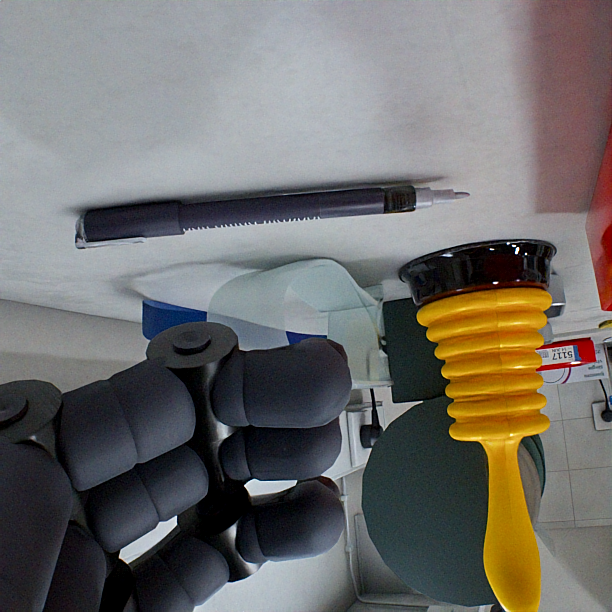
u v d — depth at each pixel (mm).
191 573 72
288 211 199
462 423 313
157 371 60
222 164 177
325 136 165
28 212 199
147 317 313
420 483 404
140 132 151
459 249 299
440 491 396
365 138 168
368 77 135
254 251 279
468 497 388
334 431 74
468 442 395
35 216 203
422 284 324
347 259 310
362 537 850
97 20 104
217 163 176
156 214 198
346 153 178
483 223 264
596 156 192
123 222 198
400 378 433
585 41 123
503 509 304
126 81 127
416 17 113
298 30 115
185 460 71
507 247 296
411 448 411
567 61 132
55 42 109
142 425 58
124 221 198
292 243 271
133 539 68
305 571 663
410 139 171
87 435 54
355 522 849
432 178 204
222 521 76
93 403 56
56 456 53
